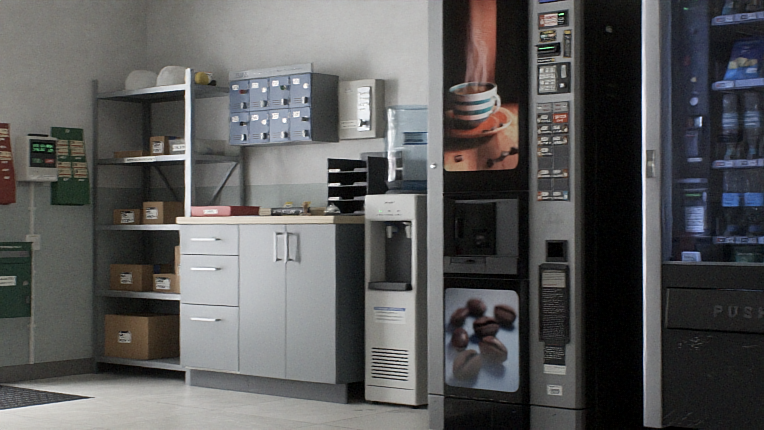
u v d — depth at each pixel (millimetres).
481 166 5043
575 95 4799
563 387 4819
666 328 4428
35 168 6965
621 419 5018
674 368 4408
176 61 7543
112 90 7517
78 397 6337
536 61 4907
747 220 4520
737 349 4261
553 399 4848
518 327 4916
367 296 6057
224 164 7271
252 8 7132
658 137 4448
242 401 6166
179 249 7015
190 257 6670
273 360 6271
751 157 4439
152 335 7168
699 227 4551
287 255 6172
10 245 6832
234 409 5900
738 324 4241
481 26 5048
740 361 4254
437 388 5205
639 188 5147
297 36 6905
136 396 6361
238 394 6421
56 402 6162
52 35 7199
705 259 4546
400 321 5925
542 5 4892
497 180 4984
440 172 5203
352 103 6542
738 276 4261
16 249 6861
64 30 7261
